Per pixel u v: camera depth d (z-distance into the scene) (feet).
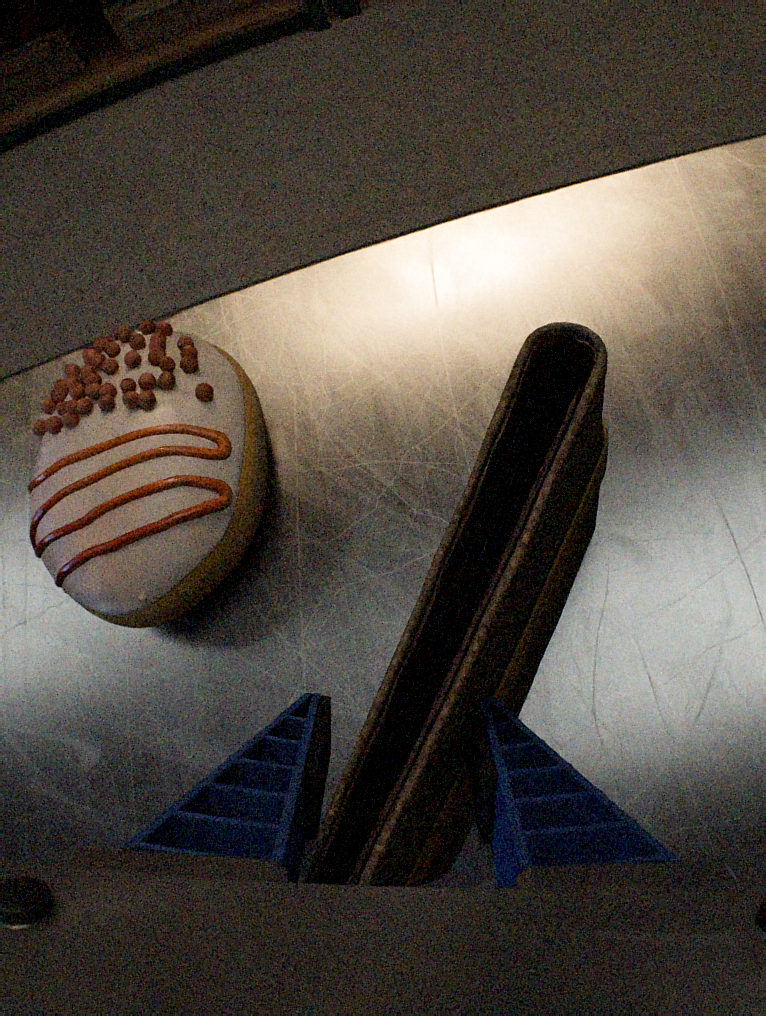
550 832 0.363
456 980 0.219
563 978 0.219
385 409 0.828
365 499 0.805
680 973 0.218
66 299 4.547
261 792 0.396
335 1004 0.209
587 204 0.849
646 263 0.815
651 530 0.738
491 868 0.683
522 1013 0.206
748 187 0.816
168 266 4.448
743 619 0.697
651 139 4.049
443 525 0.781
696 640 0.701
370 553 0.788
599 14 4.381
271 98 4.680
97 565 0.702
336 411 0.839
